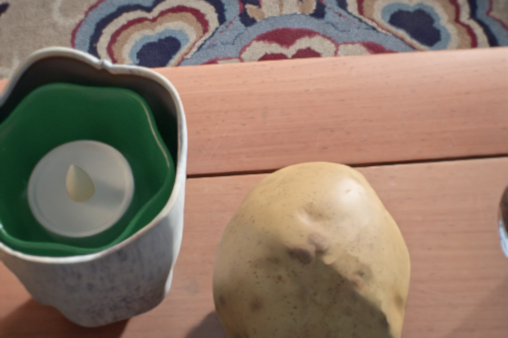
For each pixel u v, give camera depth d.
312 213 0.374
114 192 0.369
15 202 0.384
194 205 0.454
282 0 1.126
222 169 0.462
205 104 0.477
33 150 0.384
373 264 0.368
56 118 0.384
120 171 0.373
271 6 1.122
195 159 0.464
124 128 0.386
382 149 0.464
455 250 0.442
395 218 0.449
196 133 0.470
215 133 0.470
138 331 0.429
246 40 1.103
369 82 0.480
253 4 1.124
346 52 1.093
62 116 0.383
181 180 0.343
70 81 0.379
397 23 1.109
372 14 1.115
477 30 1.103
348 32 1.105
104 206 0.367
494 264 0.438
